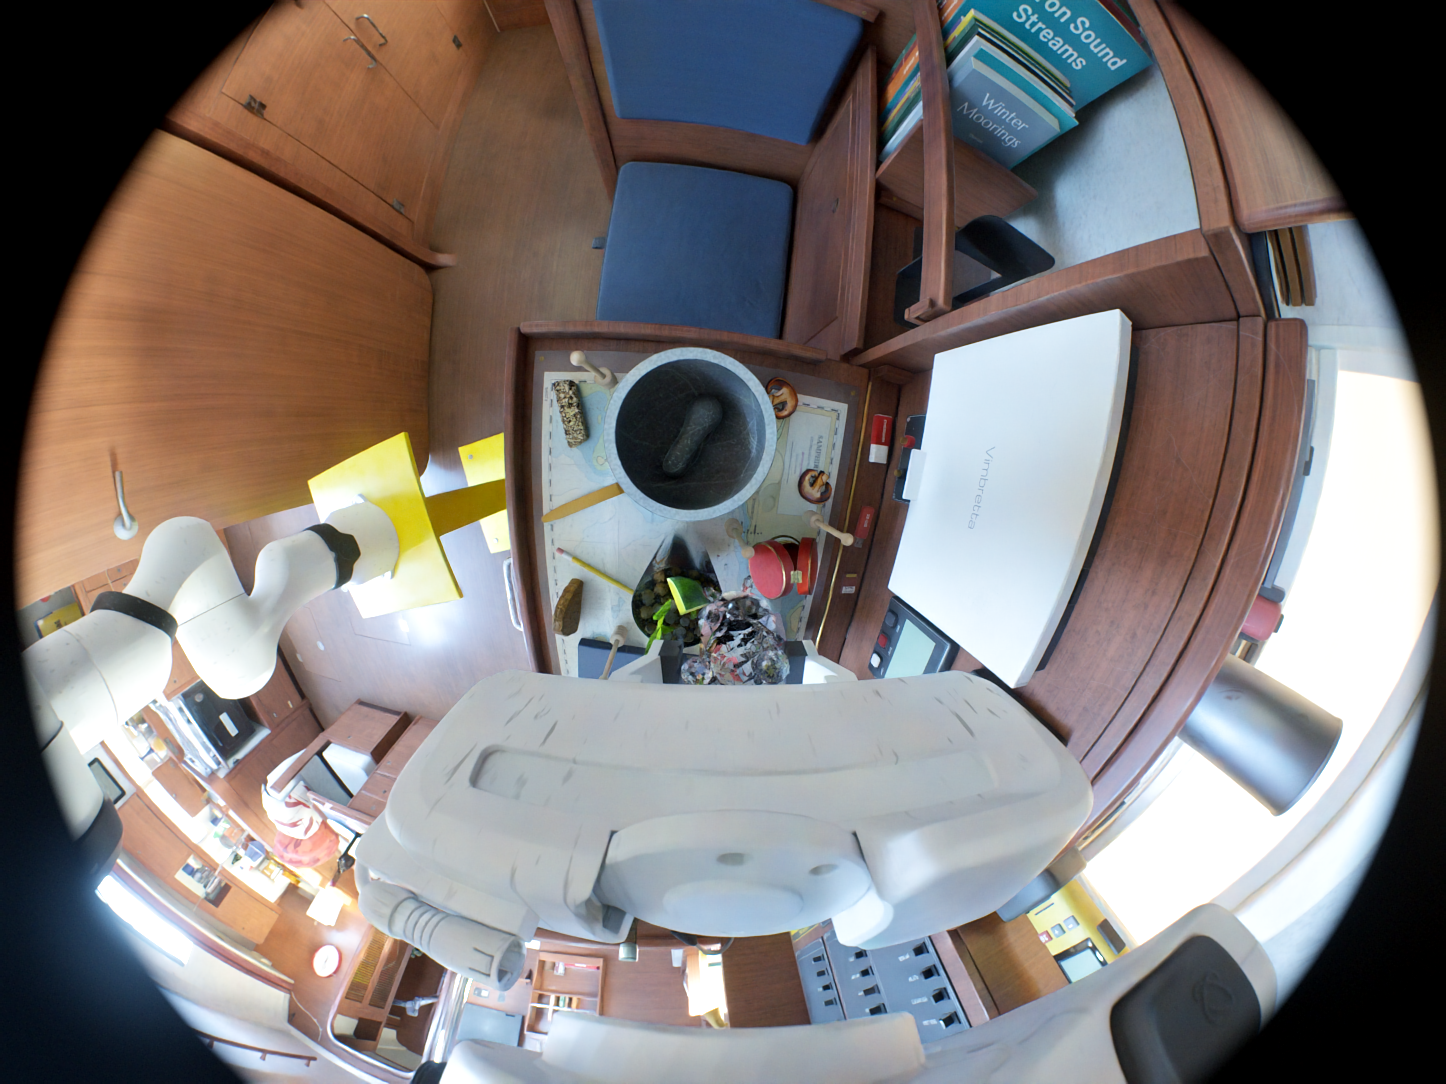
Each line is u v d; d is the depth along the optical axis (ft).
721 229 1.688
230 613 0.523
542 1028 2.745
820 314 1.394
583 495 1.185
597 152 1.338
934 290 0.652
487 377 3.065
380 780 3.125
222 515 0.876
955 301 1.105
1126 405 0.357
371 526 1.353
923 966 0.558
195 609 0.382
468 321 2.780
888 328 1.142
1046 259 0.624
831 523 1.349
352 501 1.370
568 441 1.059
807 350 1.016
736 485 0.954
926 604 0.845
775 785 0.226
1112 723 0.370
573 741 0.255
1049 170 0.596
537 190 2.318
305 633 3.698
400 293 2.059
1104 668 0.419
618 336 0.970
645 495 0.878
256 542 2.951
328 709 4.344
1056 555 0.465
